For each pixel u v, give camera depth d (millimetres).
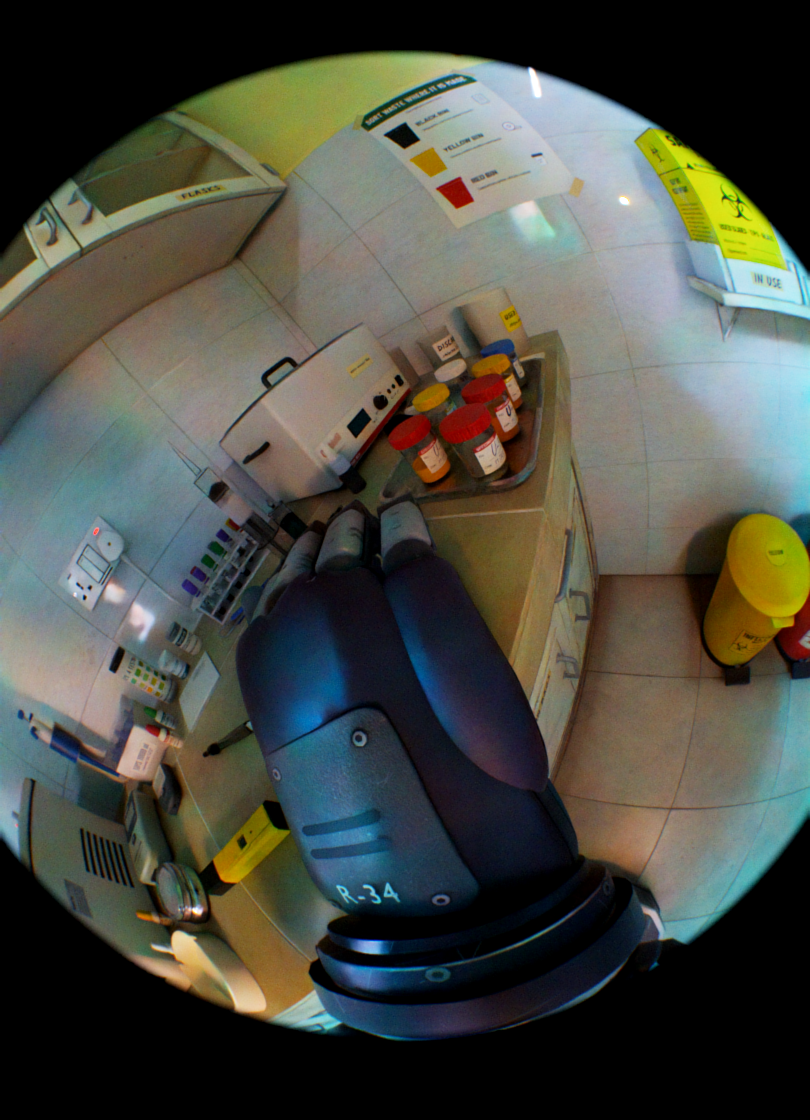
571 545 377
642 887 207
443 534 276
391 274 490
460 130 147
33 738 179
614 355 435
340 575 63
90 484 355
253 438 434
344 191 324
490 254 383
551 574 240
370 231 407
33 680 224
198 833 180
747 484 411
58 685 270
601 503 755
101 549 345
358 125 157
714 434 405
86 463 344
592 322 406
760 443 318
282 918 92
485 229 340
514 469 273
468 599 58
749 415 304
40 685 235
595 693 760
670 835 304
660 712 584
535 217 280
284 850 143
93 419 343
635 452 579
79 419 318
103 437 365
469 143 173
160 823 203
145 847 141
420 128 157
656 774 473
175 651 476
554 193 217
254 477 541
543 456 263
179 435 488
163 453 466
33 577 259
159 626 457
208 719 299
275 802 172
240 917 93
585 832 484
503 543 230
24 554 244
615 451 609
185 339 462
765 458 327
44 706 229
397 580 58
